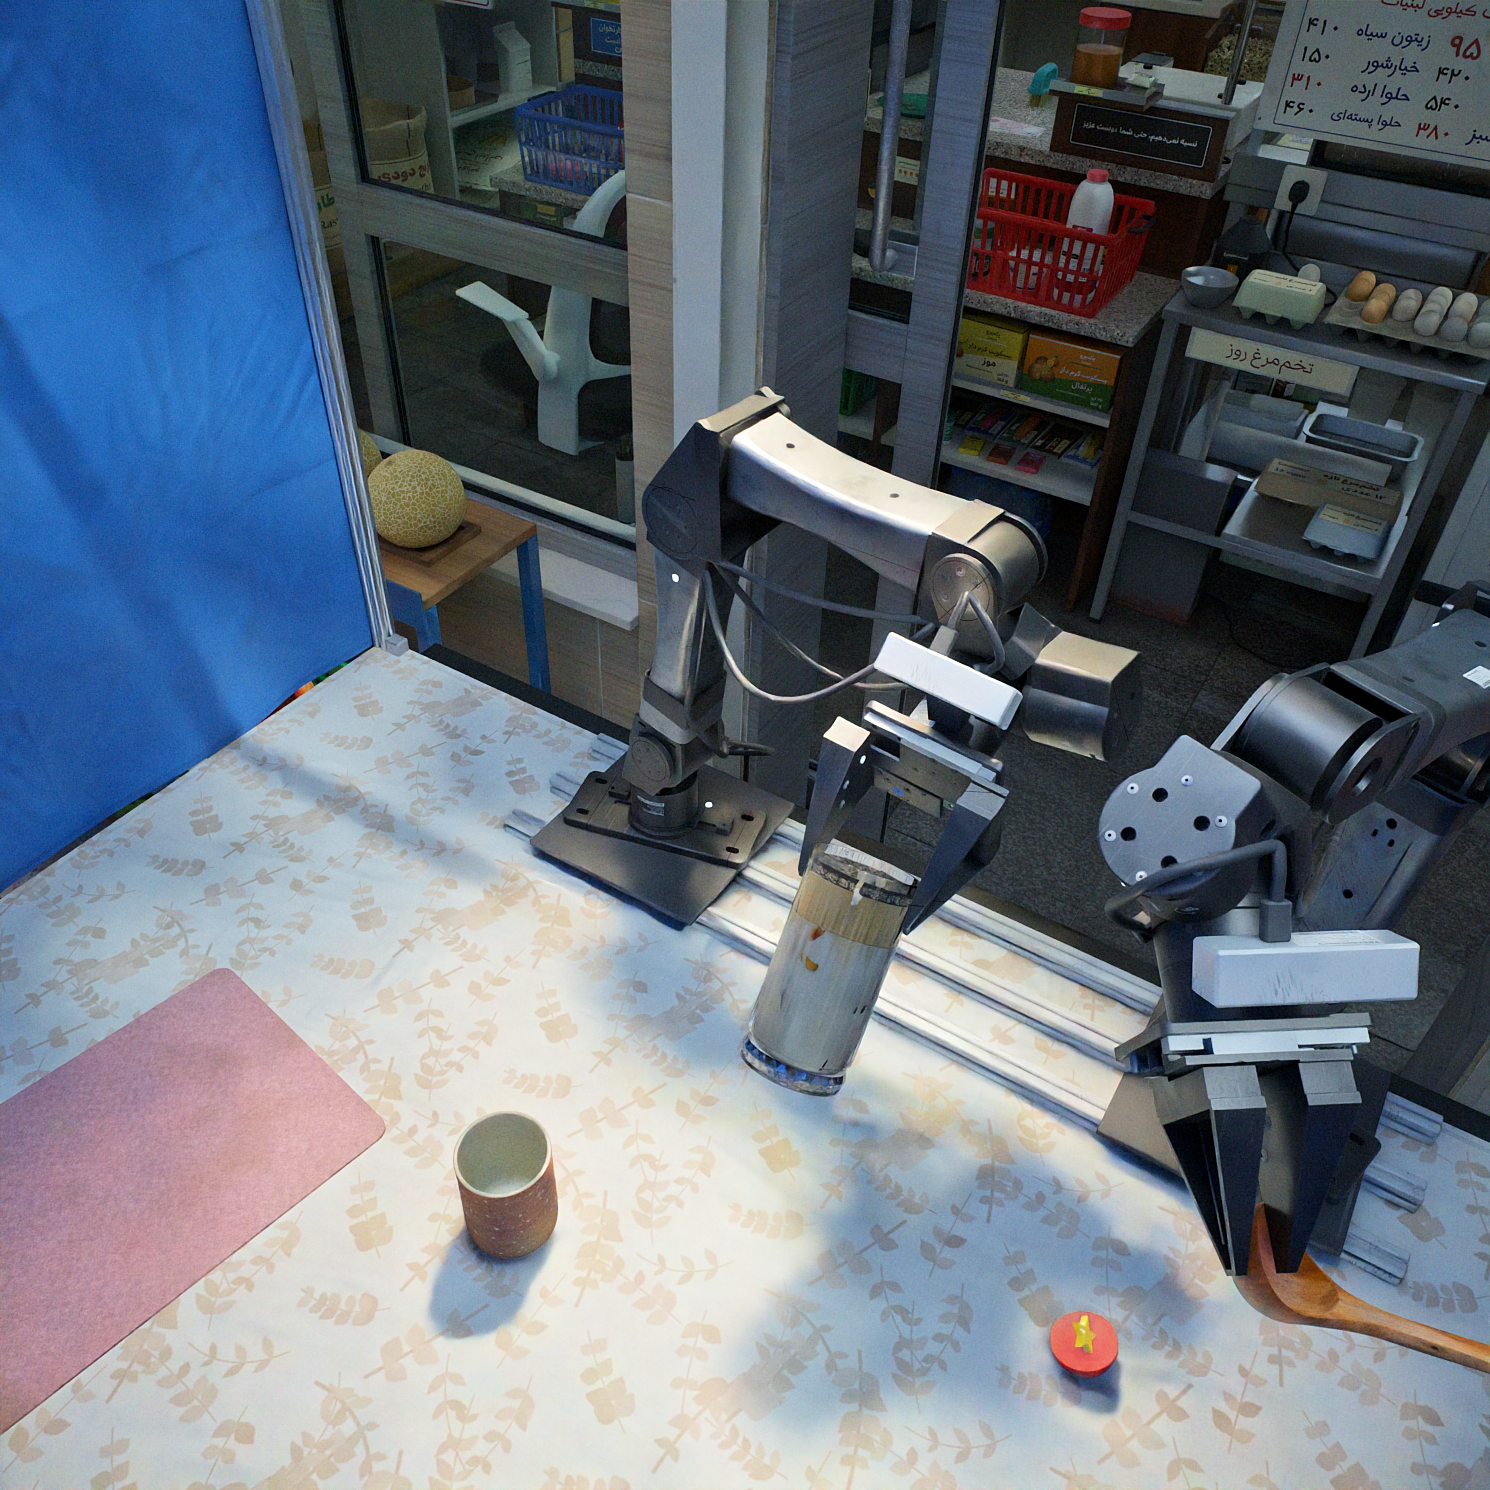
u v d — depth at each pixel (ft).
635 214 5.183
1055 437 10.019
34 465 3.483
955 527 2.707
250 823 4.173
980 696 2.554
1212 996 1.769
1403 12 7.757
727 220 4.966
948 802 2.843
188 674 4.199
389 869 4.038
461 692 4.725
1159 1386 2.903
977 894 4.051
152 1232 3.094
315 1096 3.395
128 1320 2.932
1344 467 9.633
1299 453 9.761
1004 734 2.821
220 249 3.731
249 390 4.010
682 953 3.817
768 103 4.622
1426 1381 2.930
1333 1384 2.919
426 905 3.929
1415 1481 2.768
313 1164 3.244
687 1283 3.049
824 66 4.732
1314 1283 2.032
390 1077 3.457
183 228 3.611
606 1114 3.392
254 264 3.841
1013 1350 2.954
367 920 3.875
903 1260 3.111
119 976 3.685
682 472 3.048
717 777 4.287
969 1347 2.956
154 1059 3.466
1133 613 9.995
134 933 3.808
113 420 3.622
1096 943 3.912
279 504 4.290
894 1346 2.952
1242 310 8.106
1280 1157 1.957
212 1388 2.833
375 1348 2.911
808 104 4.732
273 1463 2.721
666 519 3.172
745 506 3.010
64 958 3.728
